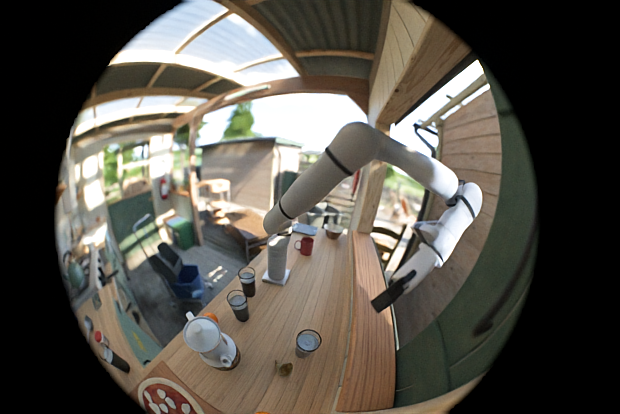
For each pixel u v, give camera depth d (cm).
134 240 137.6
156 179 169.2
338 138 23.3
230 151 393.7
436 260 17.5
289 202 40.1
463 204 15.3
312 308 52.5
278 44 42.0
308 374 26.1
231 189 437.8
